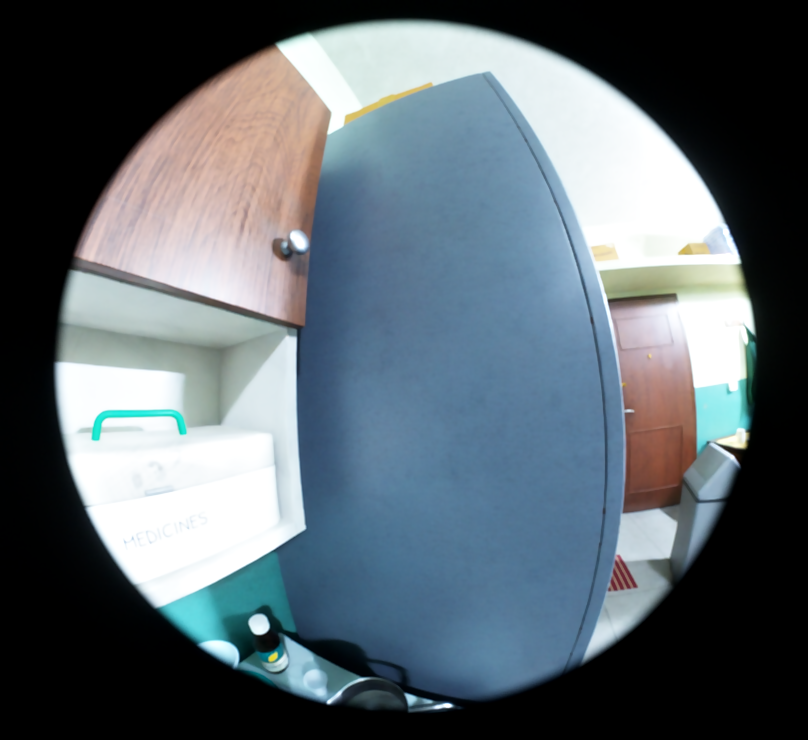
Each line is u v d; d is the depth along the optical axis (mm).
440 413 241
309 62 470
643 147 836
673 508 1228
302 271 257
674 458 1340
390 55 601
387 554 246
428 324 257
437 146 280
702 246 1136
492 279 233
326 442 298
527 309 216
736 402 1074
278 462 237
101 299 106
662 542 942
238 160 165
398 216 291
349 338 299
